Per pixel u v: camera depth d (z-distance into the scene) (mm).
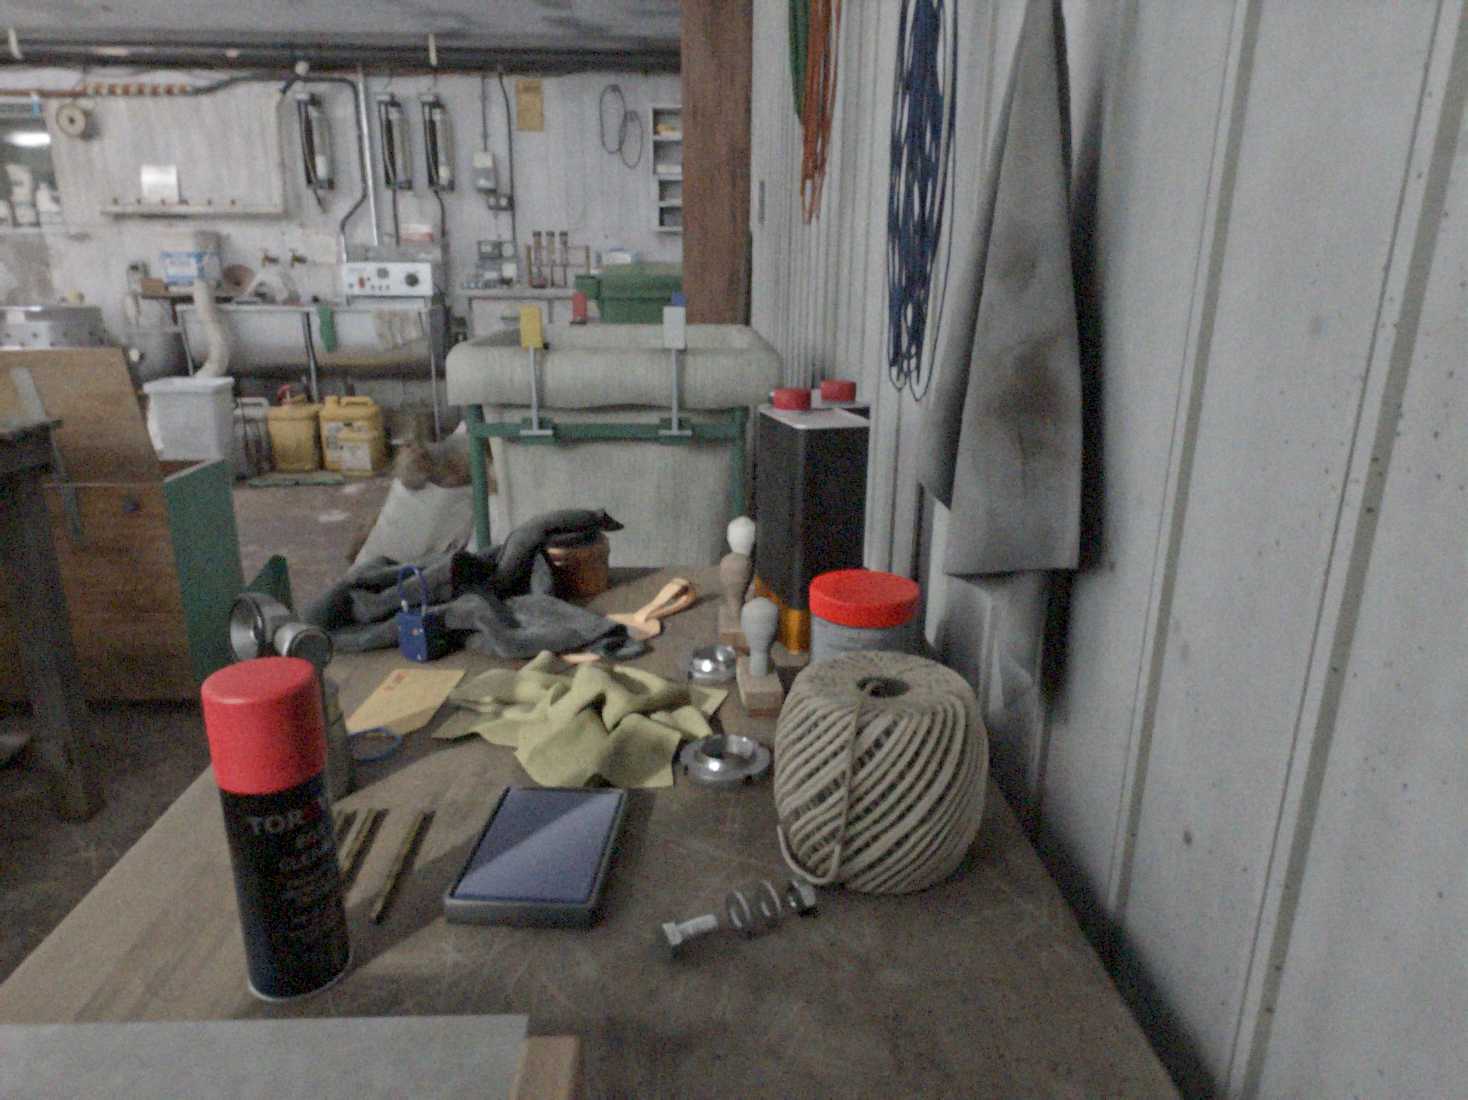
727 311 3529
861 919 477
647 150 5549
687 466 1427
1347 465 327
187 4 4488
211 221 5571
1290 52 366
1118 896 507
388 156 5409
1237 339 401
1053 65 490
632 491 1431
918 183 738
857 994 428
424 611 766
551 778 601
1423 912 301
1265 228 382
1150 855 479
